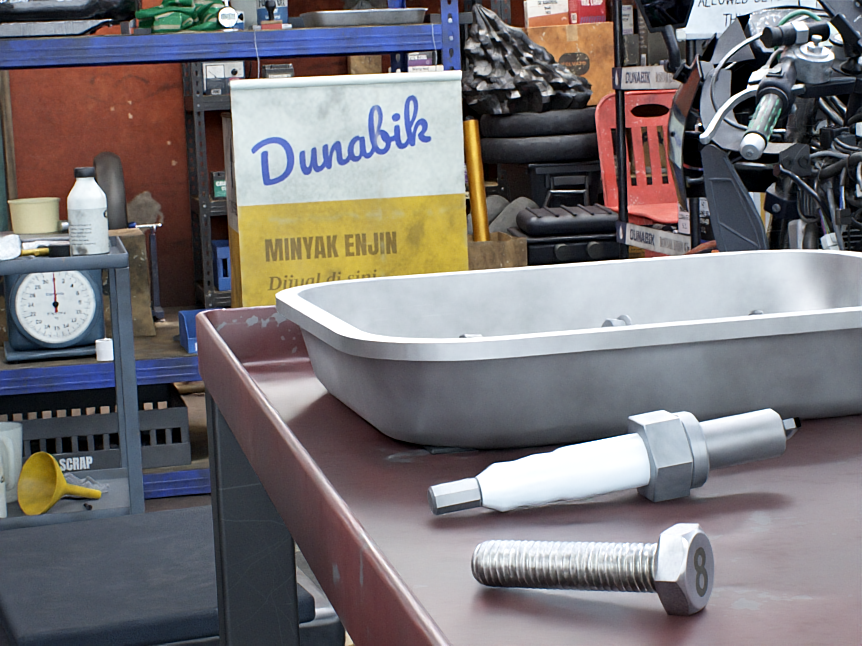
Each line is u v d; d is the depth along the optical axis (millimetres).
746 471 385
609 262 547
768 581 303
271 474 376
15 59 3773
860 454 397
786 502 357
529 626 284
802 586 299
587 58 6420
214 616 1674
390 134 3937
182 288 7400
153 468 3980
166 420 3978
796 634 274
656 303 548
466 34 7206
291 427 456
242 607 572
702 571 288
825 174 2578
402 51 4552
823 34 2695
